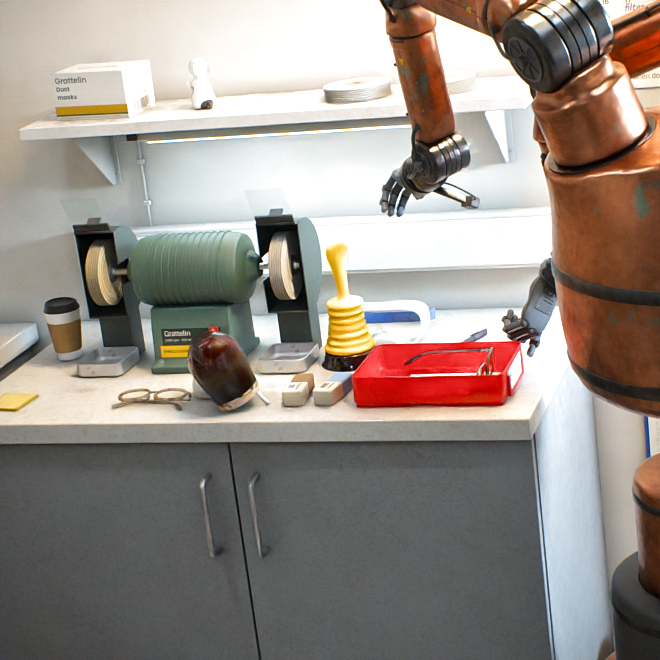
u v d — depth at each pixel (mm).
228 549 2922
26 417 2963
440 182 2752
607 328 2373
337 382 2860
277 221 3003
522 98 2898
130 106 3155
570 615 2970
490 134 3139
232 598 2950
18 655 3113
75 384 3103
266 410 2852
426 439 2734
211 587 2955
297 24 3174
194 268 3043
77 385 3096
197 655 3007
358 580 2871
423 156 2678
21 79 3363
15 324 3522
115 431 2887
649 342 2330
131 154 3348
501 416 2697
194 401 2938
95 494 2960
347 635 2911
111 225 3408
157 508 2935
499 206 3177
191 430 2846
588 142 2326
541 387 2800
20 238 3474
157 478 2916
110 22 3274
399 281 3278
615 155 2340
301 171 3263
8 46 3348
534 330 2854
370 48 3151
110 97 3154
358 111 2984
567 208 2379
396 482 2795
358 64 3166
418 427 2731
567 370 2997
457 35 3099
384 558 2845
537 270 3196
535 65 2300
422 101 2638
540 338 2886
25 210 3451
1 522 3032
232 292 3044
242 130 3086
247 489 2875
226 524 2907
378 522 2827
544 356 2943
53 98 3357
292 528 2875
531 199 3156
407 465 2780
